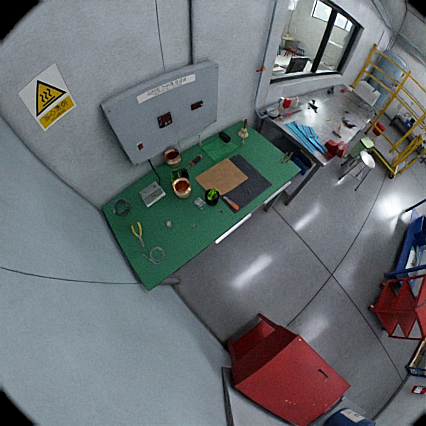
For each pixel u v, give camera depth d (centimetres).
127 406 17.3
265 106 138.8
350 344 135.9
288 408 53.1
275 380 62.6
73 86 36.7
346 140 132.7
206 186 108.4
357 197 210.3
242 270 168.9
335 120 143.7
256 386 61.2
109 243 85.7
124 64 45.2
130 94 53.9
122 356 32.5
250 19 52.2
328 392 55.5
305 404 53.3
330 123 139.9
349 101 171.4
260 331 128.7
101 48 32.0
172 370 45.9
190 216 101.9
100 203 98.4
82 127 54.3
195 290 159.3
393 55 121.9
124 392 21.0
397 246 185.1
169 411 24.4
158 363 43.6
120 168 91.3
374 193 216.8
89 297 39.8
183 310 126.0
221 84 89.4
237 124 132.9
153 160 107.1
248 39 66.0
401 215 206.9
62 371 12.4
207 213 103.1
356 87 229.8
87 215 77.0
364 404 83.7
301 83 137.2
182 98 73.1
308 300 158.9
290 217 192.3
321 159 118.9
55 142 47.7
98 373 20.2
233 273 167.4
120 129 63.7
